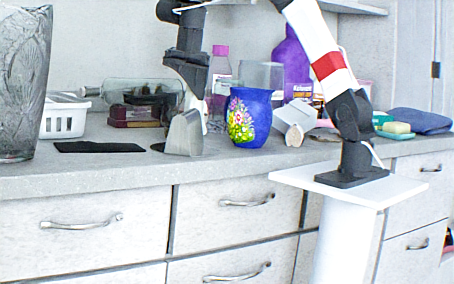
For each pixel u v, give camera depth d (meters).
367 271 1.339
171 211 1.090
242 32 1.791
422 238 1.444
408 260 1.430
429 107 2.542
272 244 1.157
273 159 1.080
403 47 2.660
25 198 0.899
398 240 1.379
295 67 1.567
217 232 1.088
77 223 0.966
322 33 0.930
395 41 1.705
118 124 1.348
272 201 1.131
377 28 1.771
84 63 1.604
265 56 1.846
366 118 0.889
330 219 0.912
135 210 1.005
